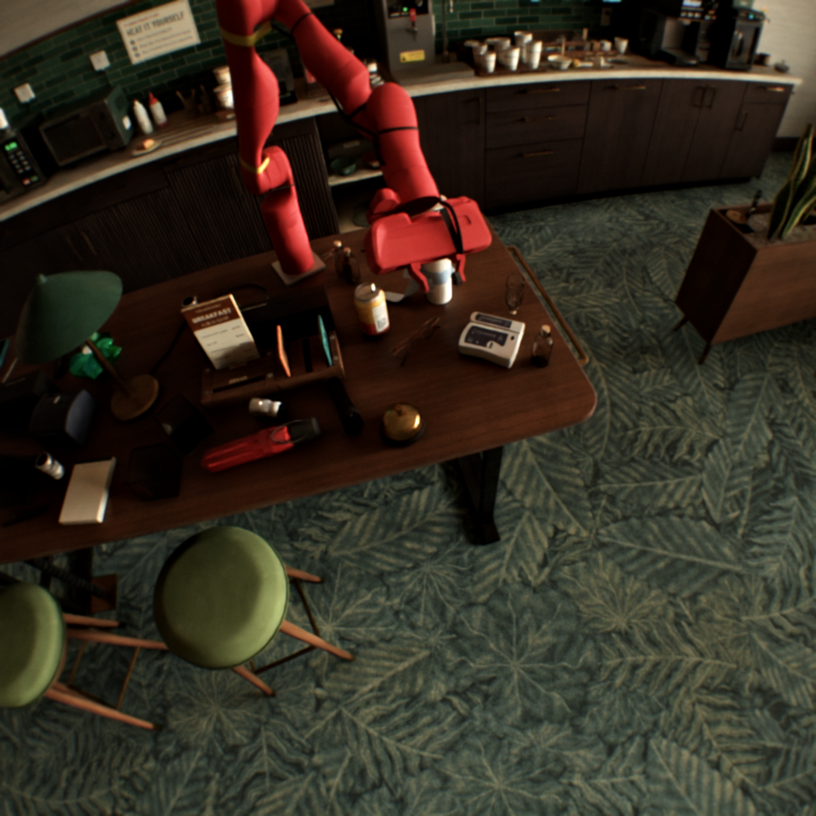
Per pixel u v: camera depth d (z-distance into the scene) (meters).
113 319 1.199
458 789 1.192
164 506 0.842
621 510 1.687
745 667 1.294
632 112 2.389
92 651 1.477
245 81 0.721
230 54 0.674
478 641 1.462
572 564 1.587
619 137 2.513
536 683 1.364
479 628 1.488
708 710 1.236
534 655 1.418
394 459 0.870
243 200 2.306
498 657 1.426
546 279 2.478
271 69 1.970
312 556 1.680
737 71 2.250
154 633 1.523
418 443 0.887
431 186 0.671
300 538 1.725
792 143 3.392
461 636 1.477
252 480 0.865
